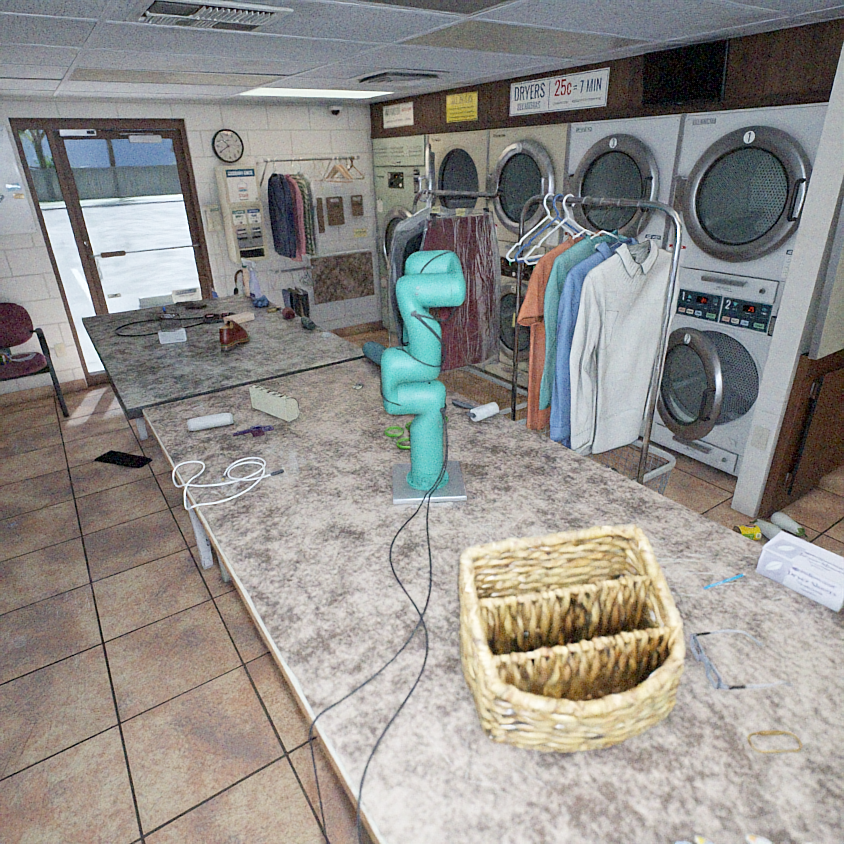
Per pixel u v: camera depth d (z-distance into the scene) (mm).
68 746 1922
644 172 3263
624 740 916
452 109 4557
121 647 2310
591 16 2223
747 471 2947
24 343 4629
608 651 929
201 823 1686
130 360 2811
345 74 3589
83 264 4710
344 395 2327
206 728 1968
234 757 1870
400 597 1253
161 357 2841
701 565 1320
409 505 1581
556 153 3813
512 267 4445
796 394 2687
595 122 3506
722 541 1398
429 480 1622
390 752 928
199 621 2428
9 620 2466
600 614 1014
